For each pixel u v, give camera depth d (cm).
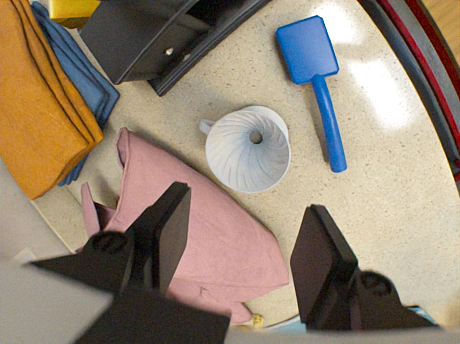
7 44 24.9
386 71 25.4
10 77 26.9
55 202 47.8
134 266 5.5
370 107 27.9
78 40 35.4
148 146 30.7
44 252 41.5
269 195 37.4
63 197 50.1
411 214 31.5
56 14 25.0
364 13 23.3
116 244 5.4
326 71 25.0
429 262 33.5
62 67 31.1
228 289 41.1
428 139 26.7
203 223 32.3
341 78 27.6
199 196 31.5
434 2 21.7
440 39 24.3
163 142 38.9
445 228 30.4
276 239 38.2
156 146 32.1
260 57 29.5
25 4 26.3
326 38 23.5
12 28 24.0
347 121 29.6
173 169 30.5
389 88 26.1
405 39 76.1
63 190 51.0
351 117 29.2
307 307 6.7
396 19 73.4
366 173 31.5
